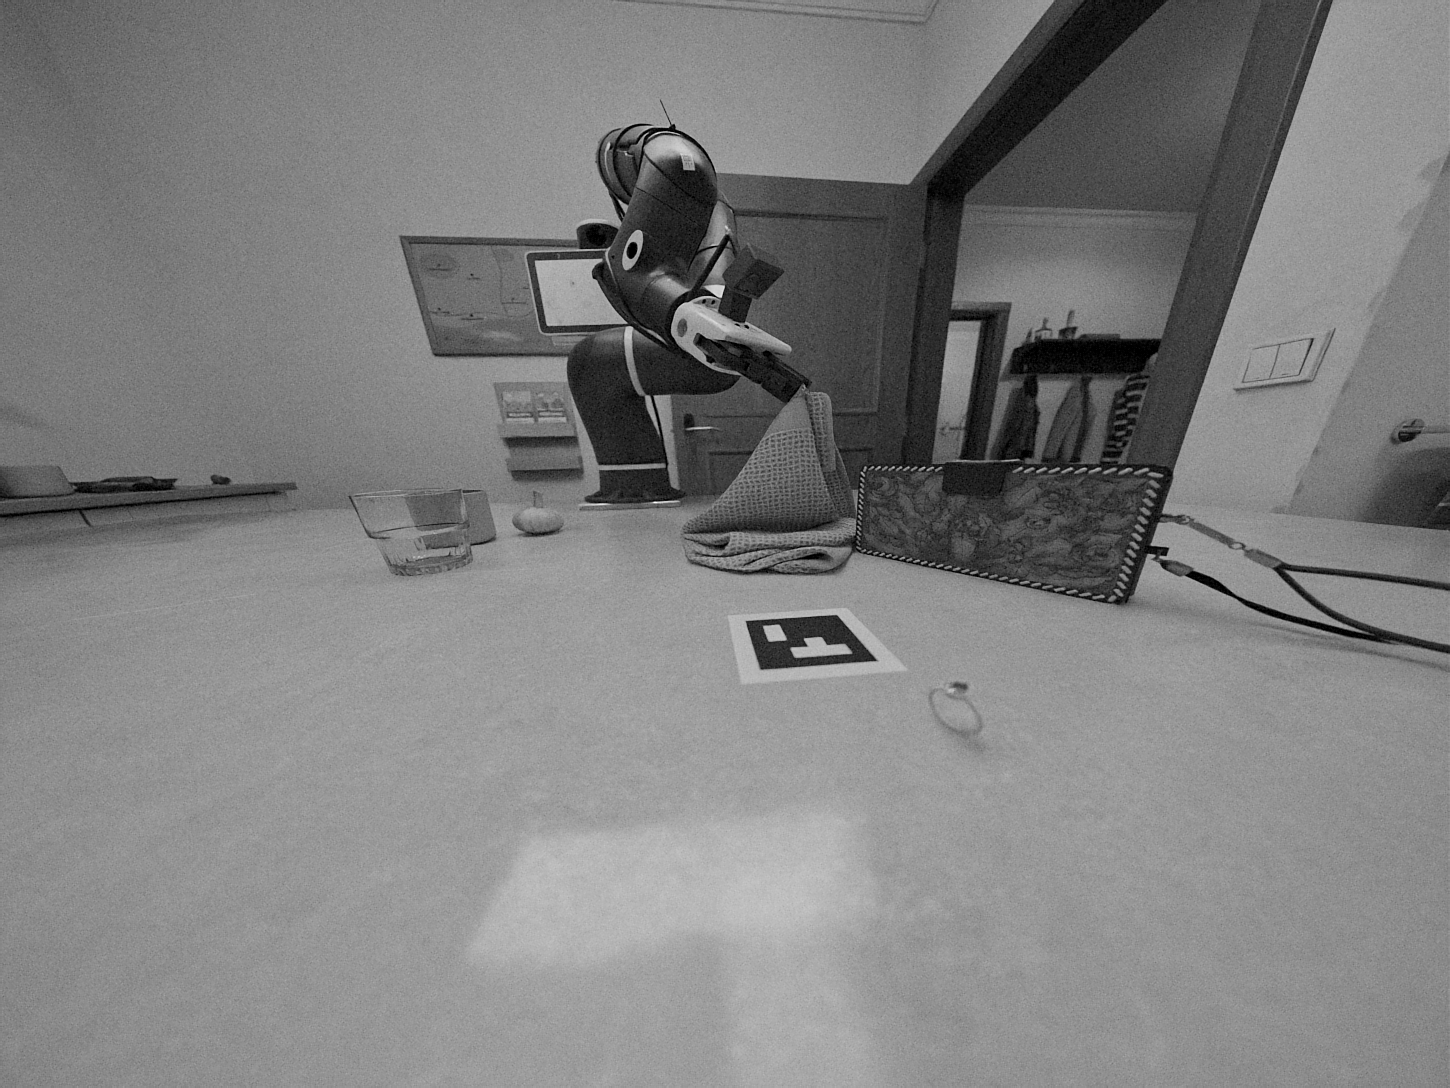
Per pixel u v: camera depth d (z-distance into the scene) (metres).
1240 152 0.571
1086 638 0.203
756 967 0.076
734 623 0.232
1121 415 2.784
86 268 1.110
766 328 1.369
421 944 0.082
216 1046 0.068
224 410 1.403
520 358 1.443
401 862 0.098
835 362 1.439
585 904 0.088
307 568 0.383
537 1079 0.063
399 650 0.210
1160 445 0.698
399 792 0.119
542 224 1.317
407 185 1.248
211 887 0.094
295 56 1.129
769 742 0.136
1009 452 2.757
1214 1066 0.063
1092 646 0.194
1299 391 0.544
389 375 1.419
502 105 1.208
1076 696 0.156
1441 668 0.168
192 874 0.097
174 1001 0.074
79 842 0.106
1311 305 0.528
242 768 0.131
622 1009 0.071
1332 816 0.104
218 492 1.011
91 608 0.287
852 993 0.072
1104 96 1.591
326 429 1.456
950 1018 0.069
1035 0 0.878
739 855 0.098
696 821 0.107
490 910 0.087
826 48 1.241
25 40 1.036
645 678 0.177
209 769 0.131
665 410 1.556
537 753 0.134
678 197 0.407
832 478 0.442
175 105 1.137
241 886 0.094
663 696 0.163
